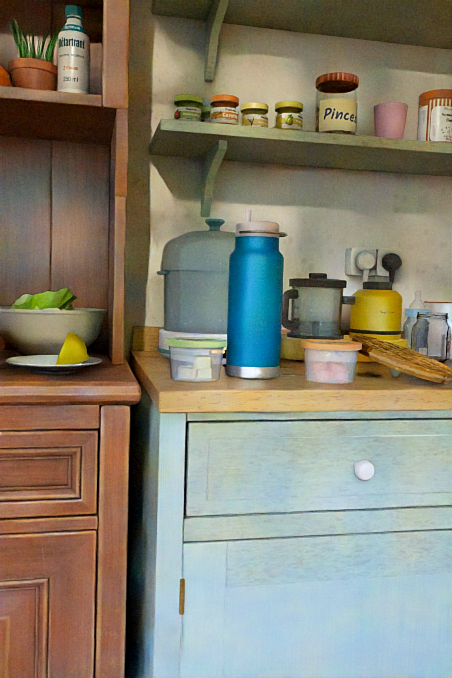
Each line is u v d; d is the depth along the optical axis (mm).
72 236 1365
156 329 1426
